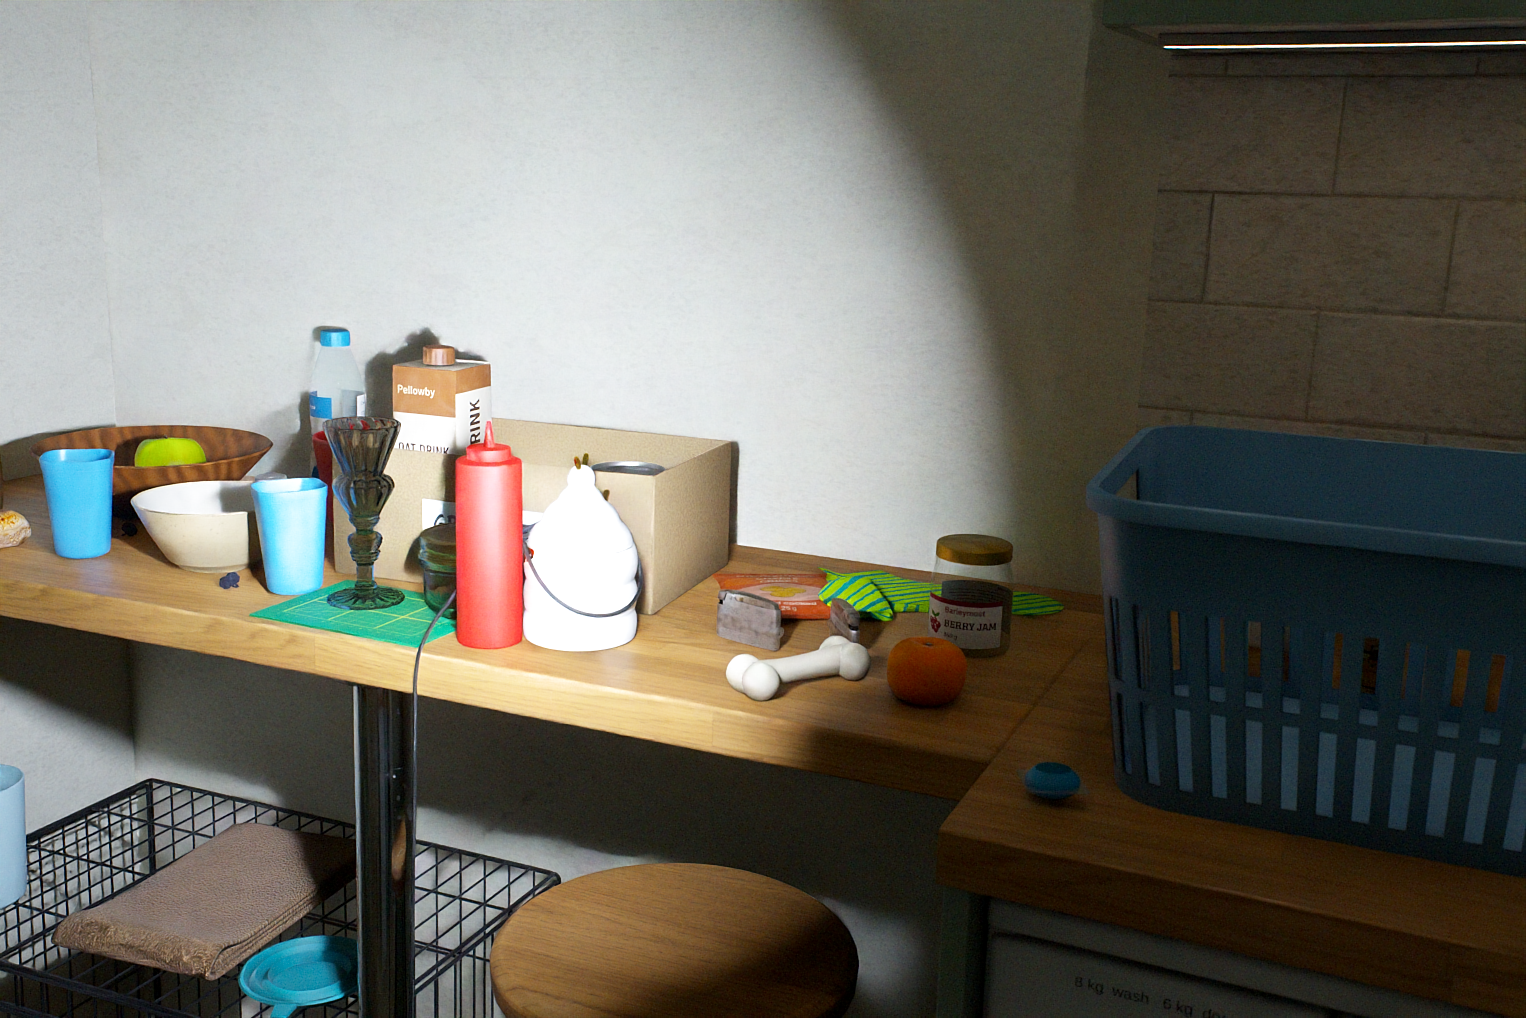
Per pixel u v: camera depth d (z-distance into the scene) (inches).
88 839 79.47
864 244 62.99
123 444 73.42
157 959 63.51
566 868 74.75
